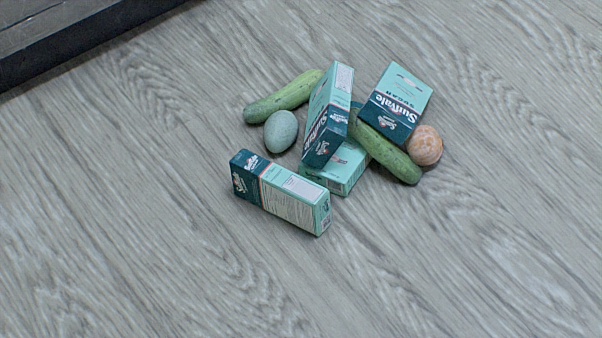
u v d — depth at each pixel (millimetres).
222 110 2270
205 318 1989
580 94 2239
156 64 2356
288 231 2088
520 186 2116
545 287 1985
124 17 2384
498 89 2259
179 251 2076
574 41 2323
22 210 2153
